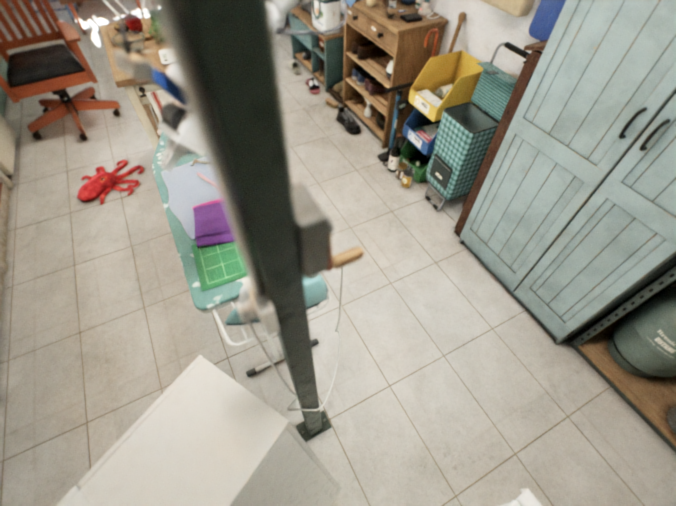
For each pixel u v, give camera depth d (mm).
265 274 500
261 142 339
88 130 2932
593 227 1367
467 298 1958
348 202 2422
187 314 1887
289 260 503
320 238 479
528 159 1513
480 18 2023
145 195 2454
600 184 1289
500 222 1797
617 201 1245
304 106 3182
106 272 2052
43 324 1847
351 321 1868
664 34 977
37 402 1608
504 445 1511
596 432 1544
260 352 1760
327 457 1480
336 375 1691
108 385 1656
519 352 1767
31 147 2784
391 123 2638
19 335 1808
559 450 1500
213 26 251
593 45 1139
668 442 1507
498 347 1783
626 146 1157
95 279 2022
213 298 914
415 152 2693
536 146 1450
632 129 1124
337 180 2563
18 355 1743
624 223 1257
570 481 1432
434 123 2556
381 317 1883
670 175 1084
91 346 1774
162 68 1762
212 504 717
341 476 1438
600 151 1240
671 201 1106
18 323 1849
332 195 2464
